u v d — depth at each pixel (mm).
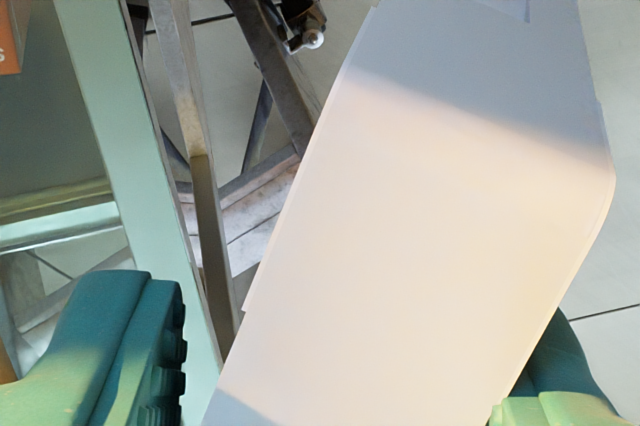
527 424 96
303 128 1142
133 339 107
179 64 747
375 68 96
